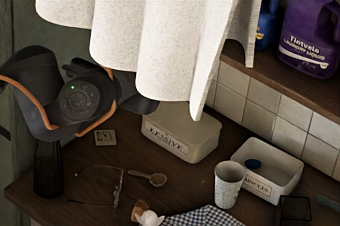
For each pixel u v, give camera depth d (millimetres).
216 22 790
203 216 2083
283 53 1946
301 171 2164
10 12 1845
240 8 856
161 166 2229
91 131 2318
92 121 2336
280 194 2109
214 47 797
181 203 2128
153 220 1856
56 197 2113
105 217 2072
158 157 2255
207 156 2271
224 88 2355
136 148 2277
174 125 2258
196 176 2208
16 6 1846
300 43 1896
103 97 1495
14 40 1896
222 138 2332
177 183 2183
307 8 1842
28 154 2154
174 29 820
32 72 1524
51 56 1553
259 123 2324
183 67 851
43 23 1953
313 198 2170
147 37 843
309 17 1846
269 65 1951
